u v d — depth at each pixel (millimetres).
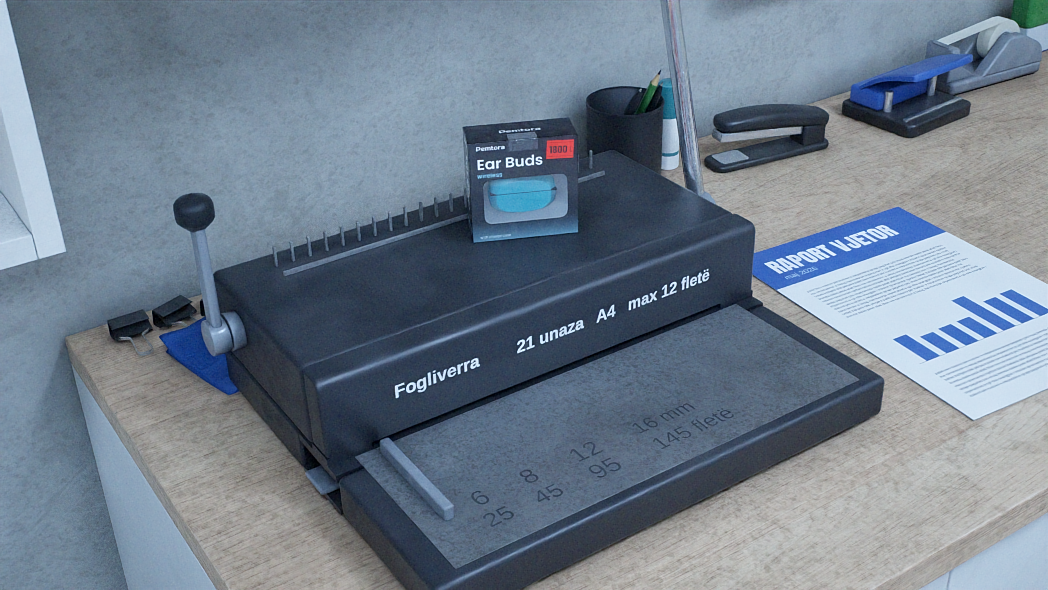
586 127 1274
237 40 1066
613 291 941
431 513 807
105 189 1055
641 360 956
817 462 907
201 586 892
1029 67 1554
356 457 861
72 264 1066
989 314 1074
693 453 854
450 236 996
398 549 783
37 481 1133
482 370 898
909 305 1090
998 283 1119
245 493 894
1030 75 1564
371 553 836
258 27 1072
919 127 1401
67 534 1173
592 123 1252
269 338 879
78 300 1082
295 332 877
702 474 848
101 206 1059
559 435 876
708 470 850
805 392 913
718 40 1381
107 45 1006
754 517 856
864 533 839
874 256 1168
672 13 1040
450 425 890
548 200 982
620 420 889
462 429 885
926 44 1587
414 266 955
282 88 1108
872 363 1016
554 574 813
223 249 1141
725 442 865
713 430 876
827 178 1321
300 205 1168
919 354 1023
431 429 886
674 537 841
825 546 829
